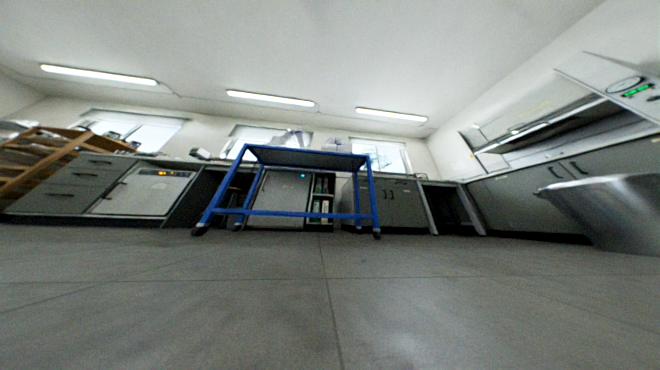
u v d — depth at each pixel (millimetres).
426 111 2367
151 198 1072
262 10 1291
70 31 1488
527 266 318
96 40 1557
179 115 2481
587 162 869
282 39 1493
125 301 137
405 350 94
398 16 1299
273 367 80
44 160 1120
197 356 85
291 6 1261
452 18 1300
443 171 2535
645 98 742
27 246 343
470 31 1382
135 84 2063
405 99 2155
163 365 79
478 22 1319
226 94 2176
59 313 118
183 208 1127
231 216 1146
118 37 1524
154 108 2486
